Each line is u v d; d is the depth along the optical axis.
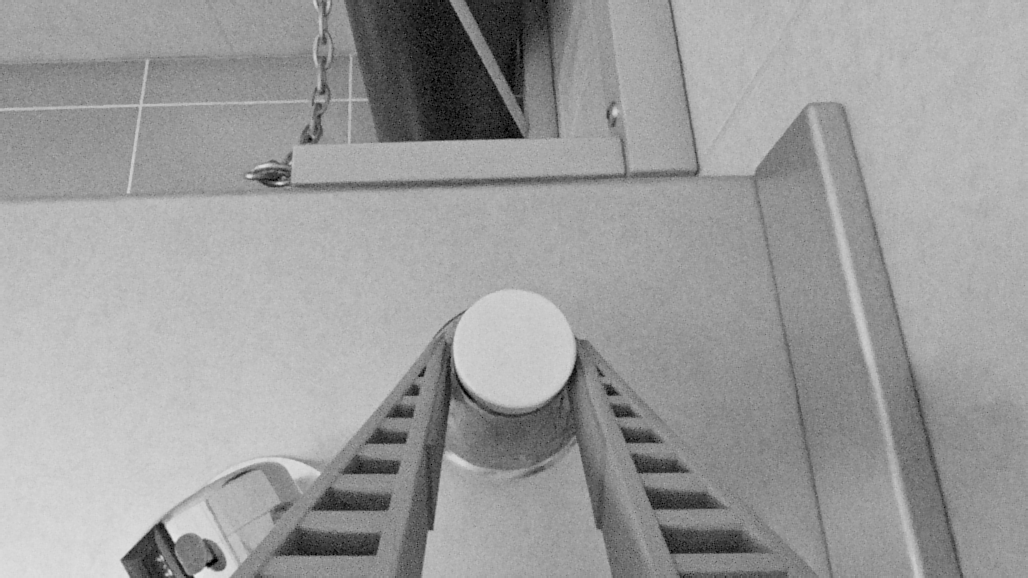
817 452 0.235
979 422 0.178
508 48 0.891
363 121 1.310
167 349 0.245
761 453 0.243
